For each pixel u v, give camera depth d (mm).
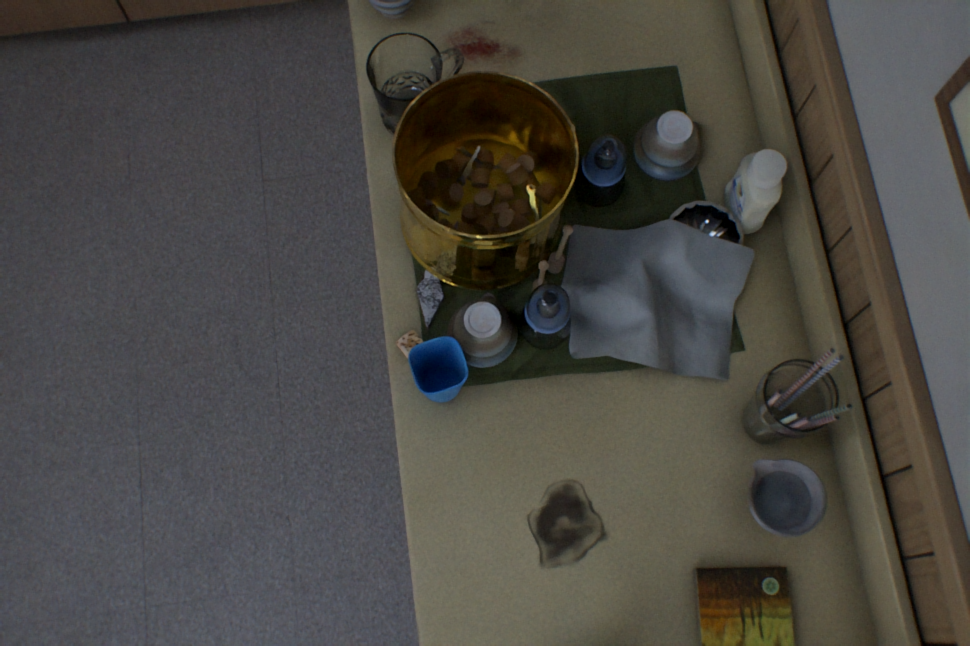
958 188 958
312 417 2242
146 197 2396
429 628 1232
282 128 2444
